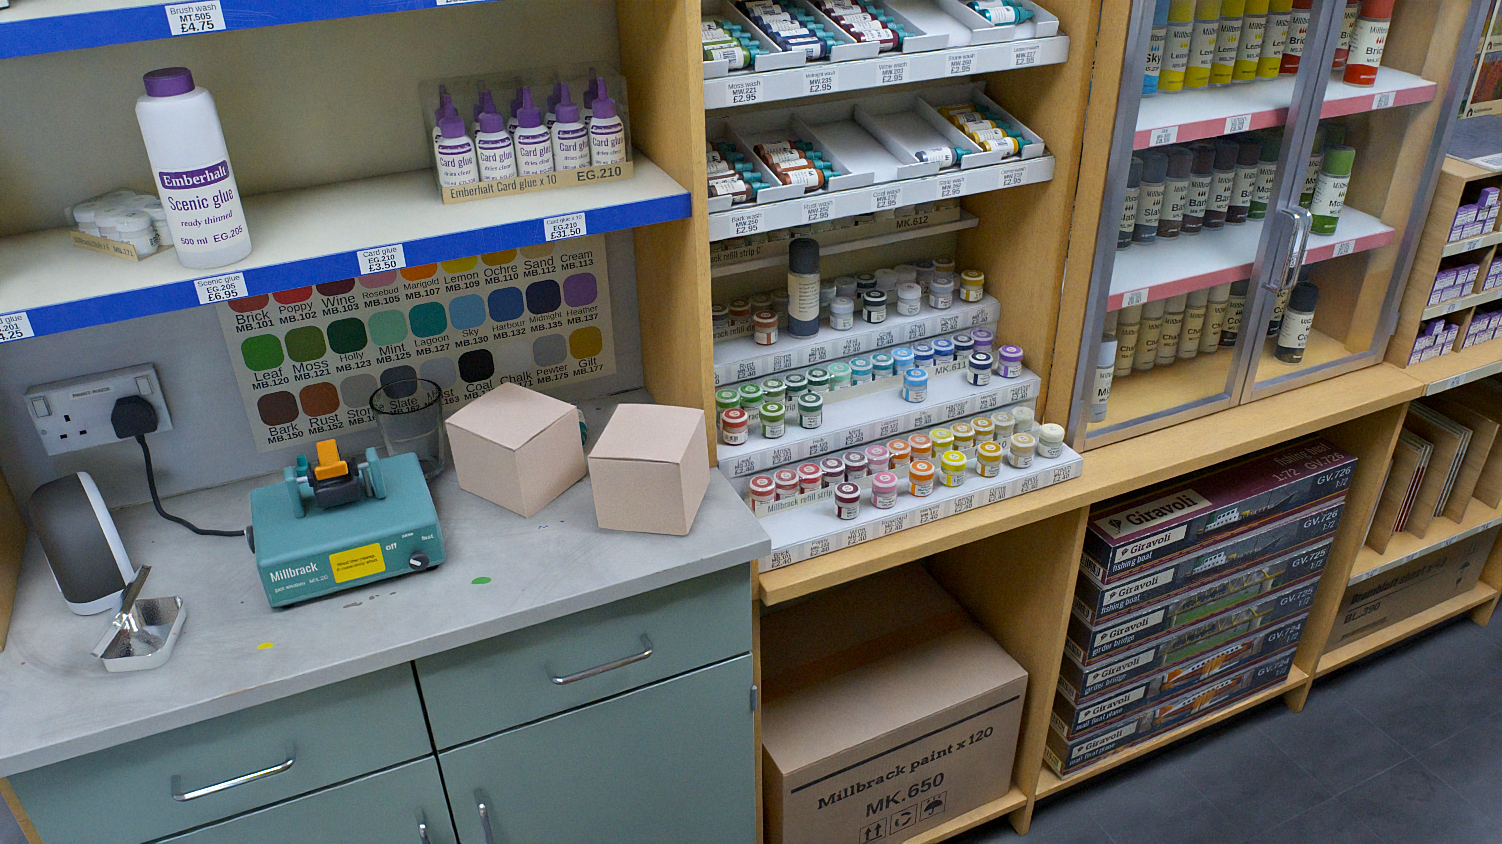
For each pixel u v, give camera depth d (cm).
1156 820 201.5
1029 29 139.6
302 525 122.3
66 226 120.4
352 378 143.4
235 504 139.1
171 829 117.9
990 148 143.3
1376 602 221.0
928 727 173.2
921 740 174.0
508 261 144.7
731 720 147.3
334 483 126.2
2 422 128.2
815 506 147.7
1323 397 176.7
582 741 137.5
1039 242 154.8
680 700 141.3
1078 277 151.5
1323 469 185.4
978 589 193.3
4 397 127.0
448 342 146.6
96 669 113.5
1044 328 158.4
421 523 122.8
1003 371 161.1
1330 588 207.5
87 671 113.3
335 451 122.8
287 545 119.2
